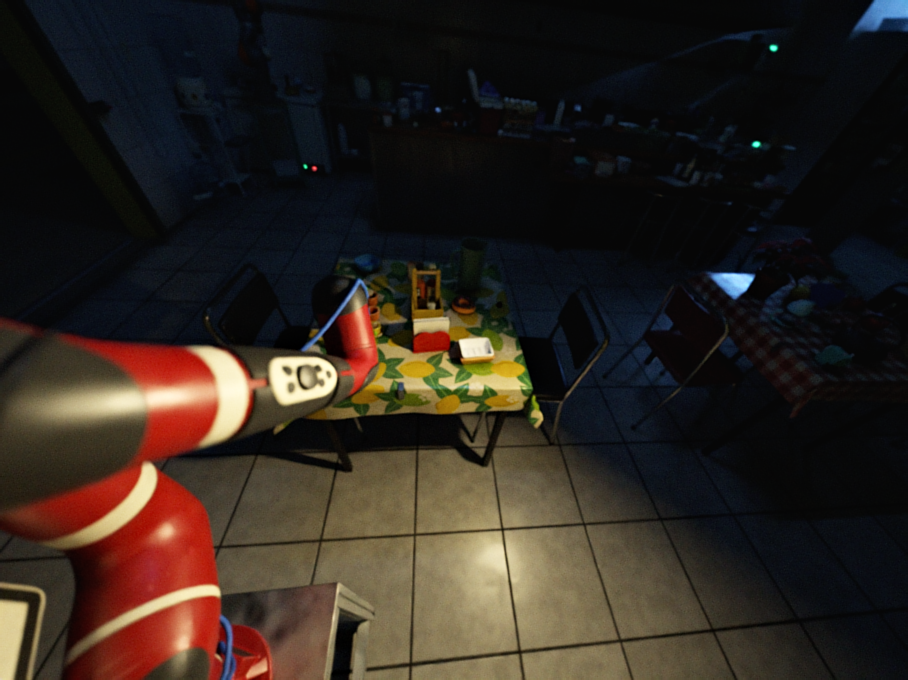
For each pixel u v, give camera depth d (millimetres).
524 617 1195
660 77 4292
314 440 1612
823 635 1243
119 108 2451
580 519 1464
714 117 4542
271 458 1527
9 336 159
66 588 1131
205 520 467
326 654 597
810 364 1270
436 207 3174
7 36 1870
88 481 181
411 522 1388
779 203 4464
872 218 4697
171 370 219
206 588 400
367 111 4317
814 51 4005
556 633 1172
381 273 1440
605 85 4310
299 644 603
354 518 1378
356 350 513
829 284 1608
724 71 3990
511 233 3441
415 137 2721
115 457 185
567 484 1575
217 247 2790
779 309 1435
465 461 1610
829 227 3829
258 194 3658
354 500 1429
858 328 1494
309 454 1559
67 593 1122
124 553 374
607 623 1206
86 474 176
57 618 1076
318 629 620
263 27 3668
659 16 3850
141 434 193
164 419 207
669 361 1634
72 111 2139
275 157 4054
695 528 1484
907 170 3290
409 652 1099
